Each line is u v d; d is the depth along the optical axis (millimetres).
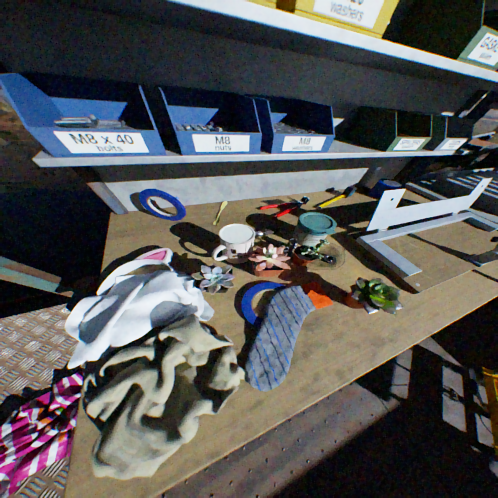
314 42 237
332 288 381
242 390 242
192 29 255
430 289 405
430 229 568
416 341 314
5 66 240
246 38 266
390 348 301
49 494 440
